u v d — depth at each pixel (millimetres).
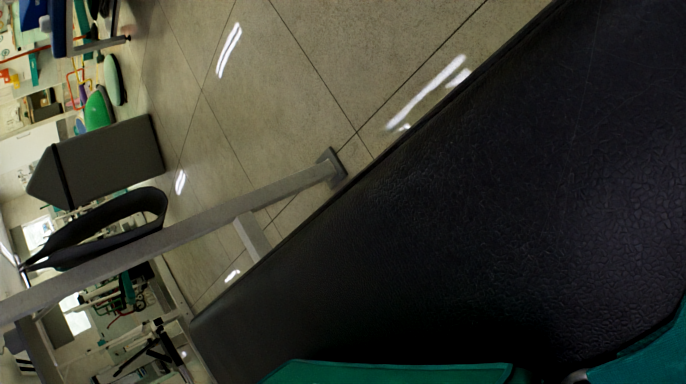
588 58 85
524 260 119
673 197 77
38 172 1684
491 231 126
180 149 1911
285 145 1207
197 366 4022
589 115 90
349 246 186
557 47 92
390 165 157
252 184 1447
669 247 80
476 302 139
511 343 132
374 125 917
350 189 188
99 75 3041
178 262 2737
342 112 980
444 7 684
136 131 2068
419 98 801
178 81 1675
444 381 136
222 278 2084
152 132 2132
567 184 101
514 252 121
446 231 141
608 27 79
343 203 187
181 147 1891
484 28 643
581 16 85
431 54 743
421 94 794
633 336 94
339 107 982
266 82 1174
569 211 103
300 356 275
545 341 121
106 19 1968
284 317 270
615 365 95
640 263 88
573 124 95
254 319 316
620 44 78
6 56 4584
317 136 1082
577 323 109
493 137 115
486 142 117
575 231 103
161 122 2018
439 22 704
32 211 8149
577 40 87
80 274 639
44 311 681
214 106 1478
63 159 1783
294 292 245
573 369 114
